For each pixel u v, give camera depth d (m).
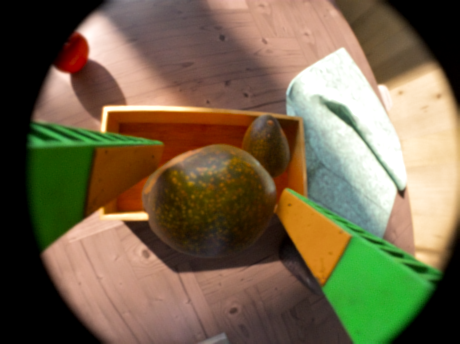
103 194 0.051
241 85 0.342
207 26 0.331
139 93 0.287
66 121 0.246
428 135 0.814
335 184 0.383
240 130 0.325
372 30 0.879
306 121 0.373
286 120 0.304
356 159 0.408
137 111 0.234
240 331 0.306
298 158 0.310
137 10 0.289
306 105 0.376
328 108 0.391
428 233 0.926
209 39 0.330
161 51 0.302
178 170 0.097
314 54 0.404
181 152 0.294
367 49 0.971
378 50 0.907
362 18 0.895
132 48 0.286
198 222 0.087
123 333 0.244
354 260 0.051
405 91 0.859
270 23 0.375
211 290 0.299
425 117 0.800
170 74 0.305
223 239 0.090
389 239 0.438
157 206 0.098
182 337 0.275
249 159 0.103
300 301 0.346
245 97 0.342
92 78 0.262
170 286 0.280
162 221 0.096
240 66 0.344
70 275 0.229
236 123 0.314
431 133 0.794
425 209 0.928
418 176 0.936
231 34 0.344
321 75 0.397
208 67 0.326
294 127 0.319
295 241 0.086
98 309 0.237
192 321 0.283
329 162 0.382
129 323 0.251
